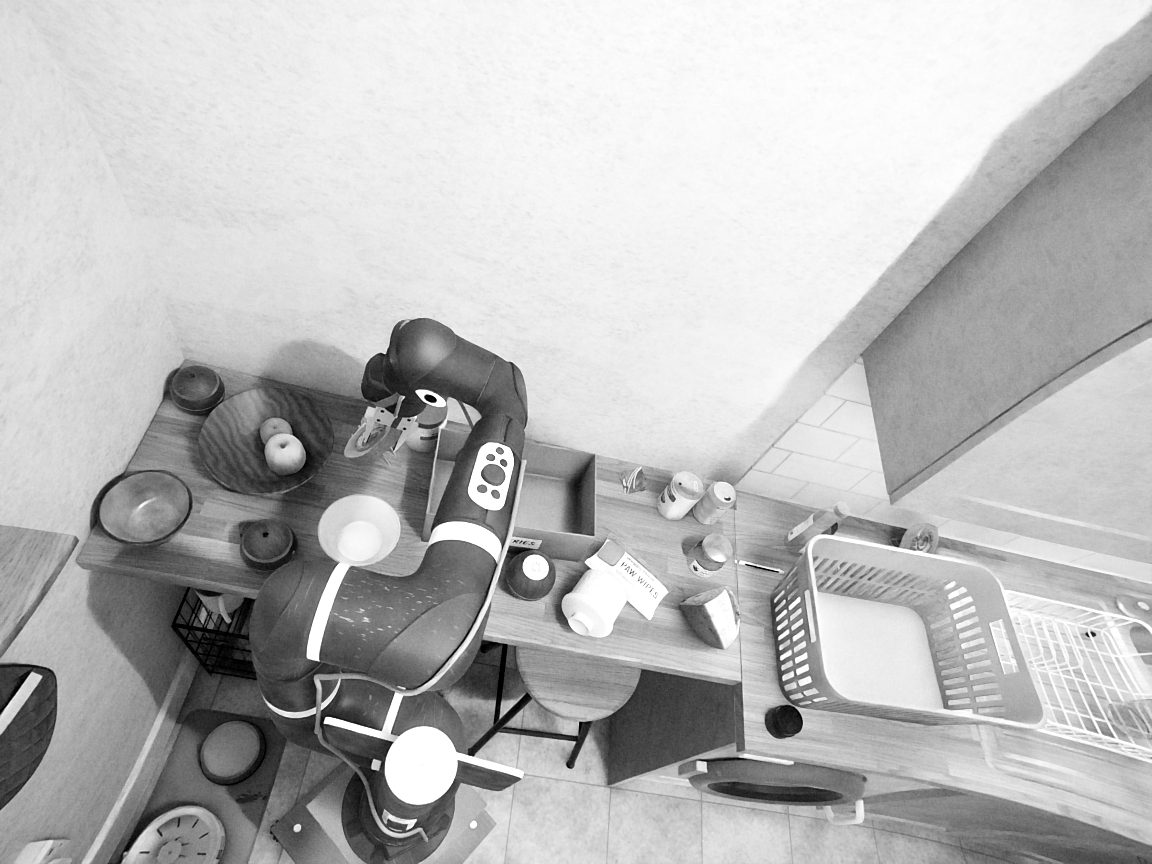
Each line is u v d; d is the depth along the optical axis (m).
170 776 1.833
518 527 1.311
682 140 0.932
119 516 1.231
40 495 1.075
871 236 1.029
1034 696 1.317
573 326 1.256
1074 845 1.798
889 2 0.780
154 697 1.740
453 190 1.037
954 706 1.460
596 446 1.583
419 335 0.914
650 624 1.416
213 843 1.697
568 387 1.408
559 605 1.386
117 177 1.087
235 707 1.953
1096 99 0.861
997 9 0.787
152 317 1.288
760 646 1.453
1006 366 0.892
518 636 1.333
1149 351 0.751
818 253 1.065
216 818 1.750
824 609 1.536
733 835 2.113
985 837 2.021
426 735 0.784
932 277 1.081
